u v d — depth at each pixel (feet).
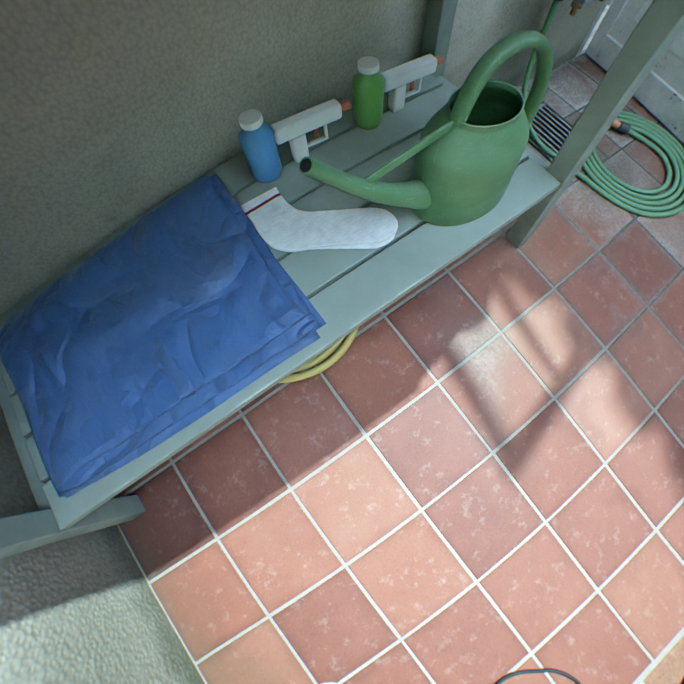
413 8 2.190
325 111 2.054
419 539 2.436
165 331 1.985
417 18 2.279
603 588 2.262
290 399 2.761
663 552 2.311
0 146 1.451
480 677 2.125
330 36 2.052
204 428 1.842
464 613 2.263
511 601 2.272
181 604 2.316
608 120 1.734
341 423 2.699
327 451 2.641
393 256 2.105
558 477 2.522
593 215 3.193
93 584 1.941
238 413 2.737
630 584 2.259
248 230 2.151
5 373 1.954
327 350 2.811
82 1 1.251
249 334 1.960
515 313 2.917
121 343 1.962
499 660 2.153
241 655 2.207
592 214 3.197
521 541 2.398
